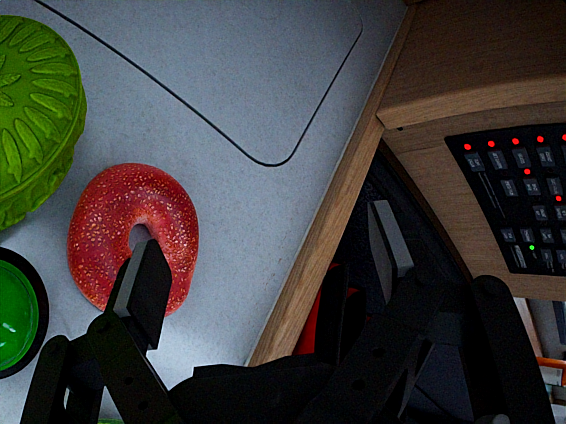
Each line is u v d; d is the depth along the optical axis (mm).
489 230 437
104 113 215
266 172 293
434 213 507
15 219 167
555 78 182
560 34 186
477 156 333
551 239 367
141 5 211
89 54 200
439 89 282
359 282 610
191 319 269
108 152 221
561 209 317
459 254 563
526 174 315
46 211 204
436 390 966
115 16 203
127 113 224
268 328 301
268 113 289
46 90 131
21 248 198
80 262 200
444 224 480
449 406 1060
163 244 235
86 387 124
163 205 222
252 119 281
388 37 381
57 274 213
